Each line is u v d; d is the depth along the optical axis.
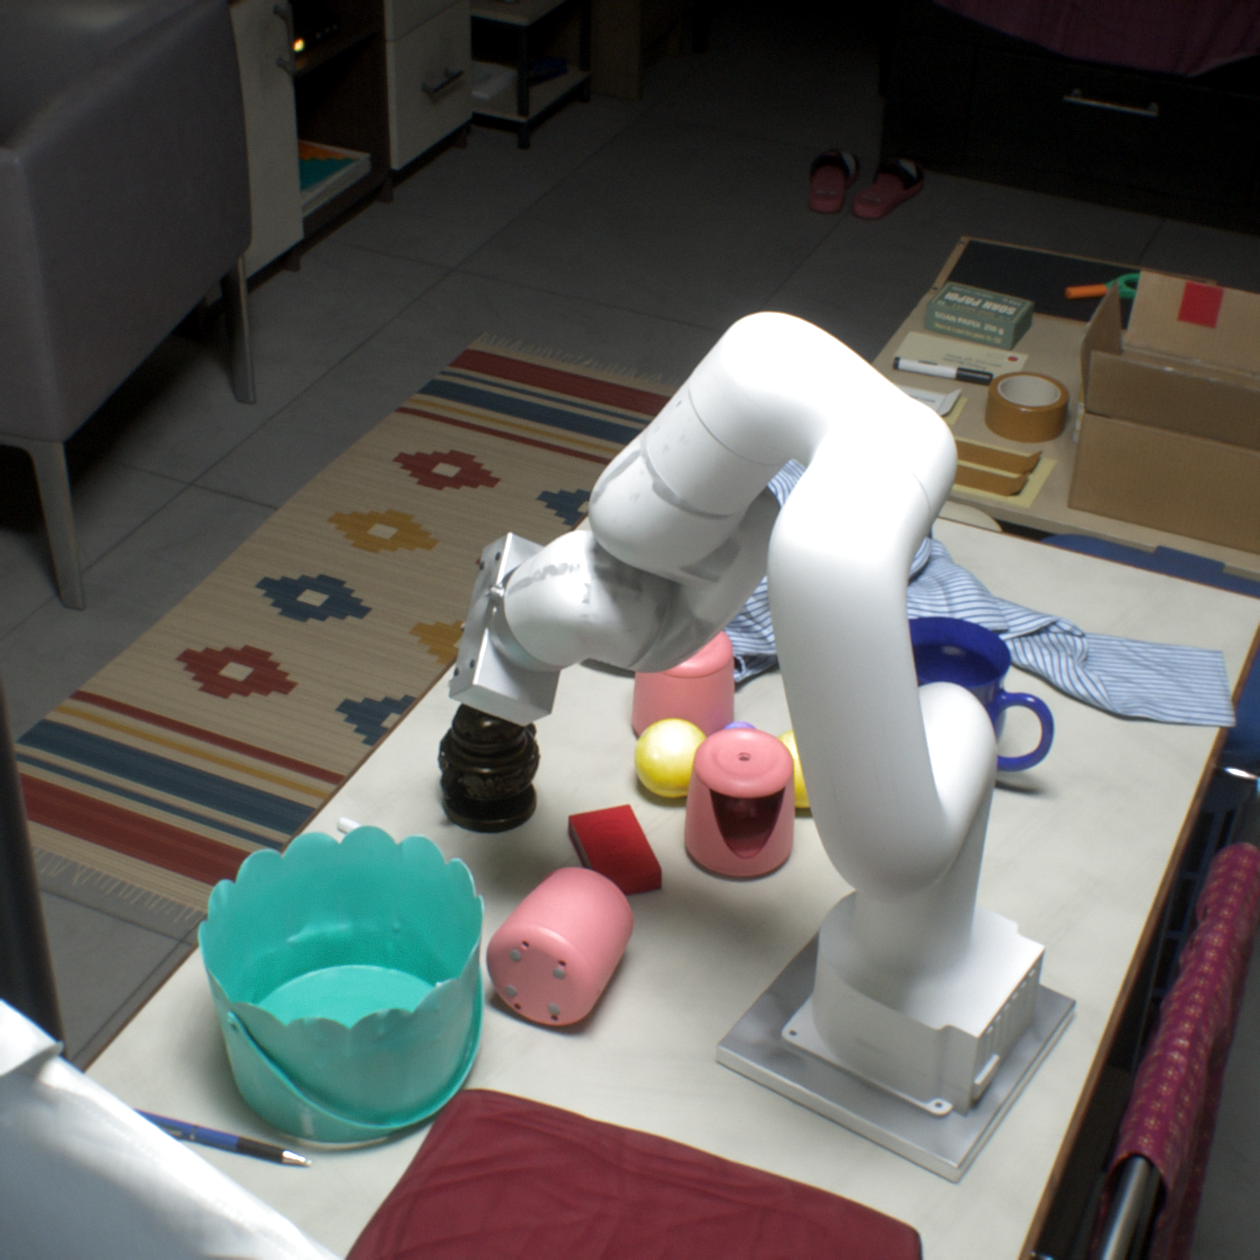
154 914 2.688
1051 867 1.682
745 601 1.392
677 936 1.608
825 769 1.248
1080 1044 1.527
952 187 4.595
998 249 3.261
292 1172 1.415
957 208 4.506
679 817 1.721
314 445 3.643
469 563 3.350
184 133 3.247
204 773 2.912
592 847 1.656
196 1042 1.508
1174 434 2.528
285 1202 1.395
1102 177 4.491
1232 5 4.220
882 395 1.259
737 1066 1.493
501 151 4.697
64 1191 0.654
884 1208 1.402
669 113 4.900
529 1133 1.324
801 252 4.312
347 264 4.219
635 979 1.570
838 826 1.268
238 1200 0.637
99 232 3.030
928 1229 1.389
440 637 3.185
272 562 3.339
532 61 4.814
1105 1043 1.528
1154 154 4.418
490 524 3.444
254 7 3.785
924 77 4.547
